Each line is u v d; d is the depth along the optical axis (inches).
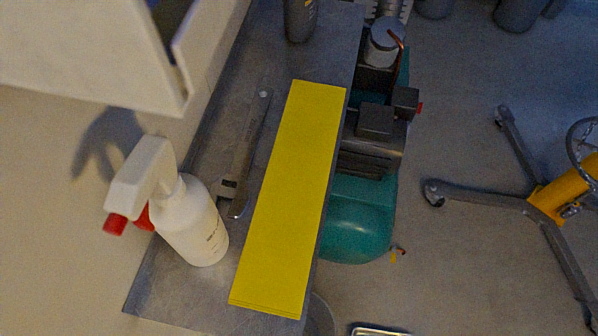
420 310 60.17
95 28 6.21
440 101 80.64
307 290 19.80
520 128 77.69
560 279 62.96
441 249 65.05
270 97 25.40
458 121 78.21
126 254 17.44
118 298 17.50
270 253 20.46
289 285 19.67
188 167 22.59
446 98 81.07
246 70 27.03
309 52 28.01
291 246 20.67
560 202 61.52
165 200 13.89
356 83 54.68
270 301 19.27
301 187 22.40
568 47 89.37
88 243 14.34
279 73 26.96
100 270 15.53
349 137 43.91
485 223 67.50
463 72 84.77
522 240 66.11
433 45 88.65
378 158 43.76
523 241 66.03
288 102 25.42
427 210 68.49
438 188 66.01
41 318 12.53
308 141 23.96
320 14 30.03
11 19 6.46
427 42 89.09
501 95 81.80
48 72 7.68
